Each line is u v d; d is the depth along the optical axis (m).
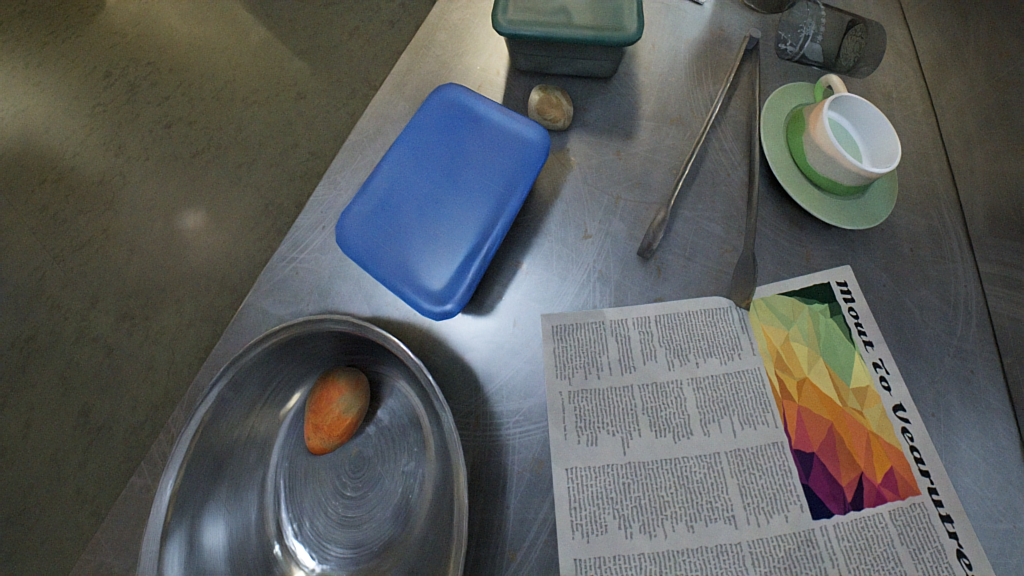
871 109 0.332
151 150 1.182
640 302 0.300
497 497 0.222
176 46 1.494
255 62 1.417
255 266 0.945
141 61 1.450
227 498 0.204
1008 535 0.181
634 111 0.421
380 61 1.392
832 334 0.265
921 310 0.267
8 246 0.969
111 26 1.603
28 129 1.250
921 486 0.201
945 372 0.239
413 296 0.248
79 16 1.667
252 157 1.161
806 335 0.268
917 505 0.196
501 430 0.248
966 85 0.346
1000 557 0.176
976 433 0.214
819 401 0.239
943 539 0.184
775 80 0.429
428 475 0.230
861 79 0.417
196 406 0.205
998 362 0.237
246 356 0.226
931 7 0.423
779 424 0.234
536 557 0.201
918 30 0.438
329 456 0.238
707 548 0.197
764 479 0.215
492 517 0.215
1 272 0.919
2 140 1.220
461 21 0.522
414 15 1.526
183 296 0.892
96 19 1.643
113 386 0.755
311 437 0.220
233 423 0.222
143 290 0.899
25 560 0.561
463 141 0.328
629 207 0.355
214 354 0.282
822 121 0.322
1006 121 0.293
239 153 1.171
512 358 0.279
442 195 0.298
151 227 1.012
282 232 1.006
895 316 0.268
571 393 0.260
